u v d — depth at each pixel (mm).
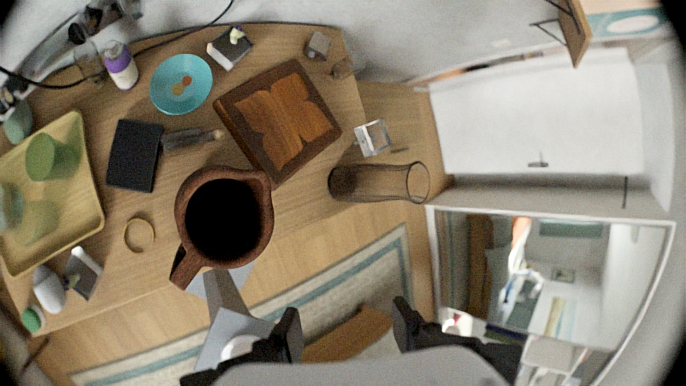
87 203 214
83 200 209
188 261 194
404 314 112
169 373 817
